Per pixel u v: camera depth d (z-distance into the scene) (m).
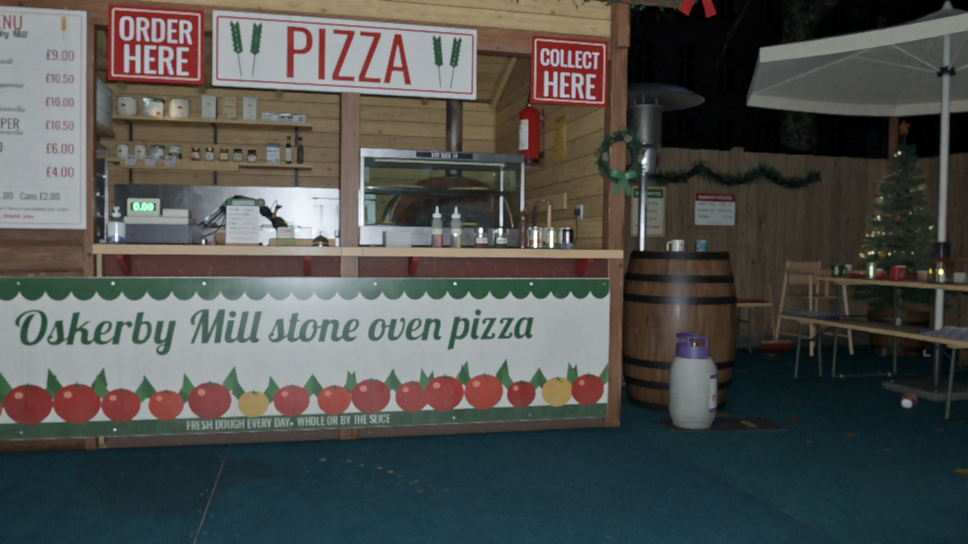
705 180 7.031
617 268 3.959
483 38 3.743
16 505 2.654
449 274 3.754
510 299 3.824
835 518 2.647
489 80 6.091
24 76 3.260
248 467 3.182
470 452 3.472
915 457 3.435
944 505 2.779
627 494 2.902
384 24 3.621
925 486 3.008
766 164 7.176
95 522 2.515
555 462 3.327
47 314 3.327
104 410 3.400
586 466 3.271
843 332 7.458
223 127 5.889
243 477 3.044
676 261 4.293
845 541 2.435
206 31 3.454
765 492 2.934
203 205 5.874
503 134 6.142
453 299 3.756
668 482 3.055
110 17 3.342
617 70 3.913
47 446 3.357
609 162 3.931
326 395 3.631
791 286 7.295
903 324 6.682
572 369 3.918
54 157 3.303
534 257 3.853
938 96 5.945
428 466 3.243
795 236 7.282
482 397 3.812
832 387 5.196
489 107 6.379
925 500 2.837
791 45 4.437
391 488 2.941
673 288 4.275
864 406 4.566
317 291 3.600
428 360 3.740
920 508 2.748
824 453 3.502
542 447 3.574
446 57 3.698
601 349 3.951
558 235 4.119
